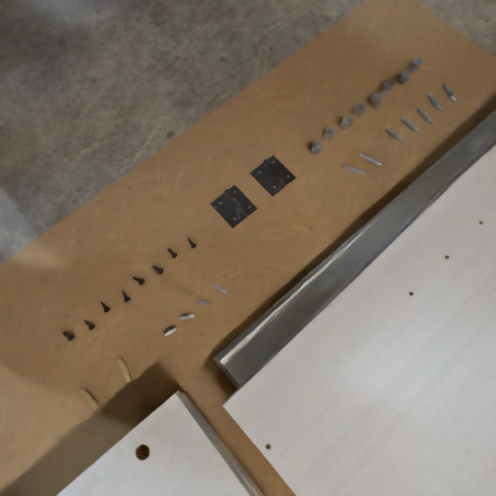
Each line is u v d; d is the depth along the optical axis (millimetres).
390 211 403
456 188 371
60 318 391
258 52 504
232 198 427
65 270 407
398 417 308
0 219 432
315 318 333
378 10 516
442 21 509
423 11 515
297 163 445
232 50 505
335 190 434
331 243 414
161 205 430
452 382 316
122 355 379
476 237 356
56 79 492
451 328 330
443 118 463
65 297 398
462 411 310
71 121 472
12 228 428
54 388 370
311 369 320
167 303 395
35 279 404
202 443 308
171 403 317
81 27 518
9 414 363
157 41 511
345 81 481
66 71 496
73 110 477
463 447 302
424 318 333
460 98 472
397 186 435
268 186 434
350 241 412
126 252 413
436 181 414
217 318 390
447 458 299
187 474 301
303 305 373
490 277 344
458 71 484
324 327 331
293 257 410
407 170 441
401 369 320
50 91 486
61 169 451
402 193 429
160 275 404
